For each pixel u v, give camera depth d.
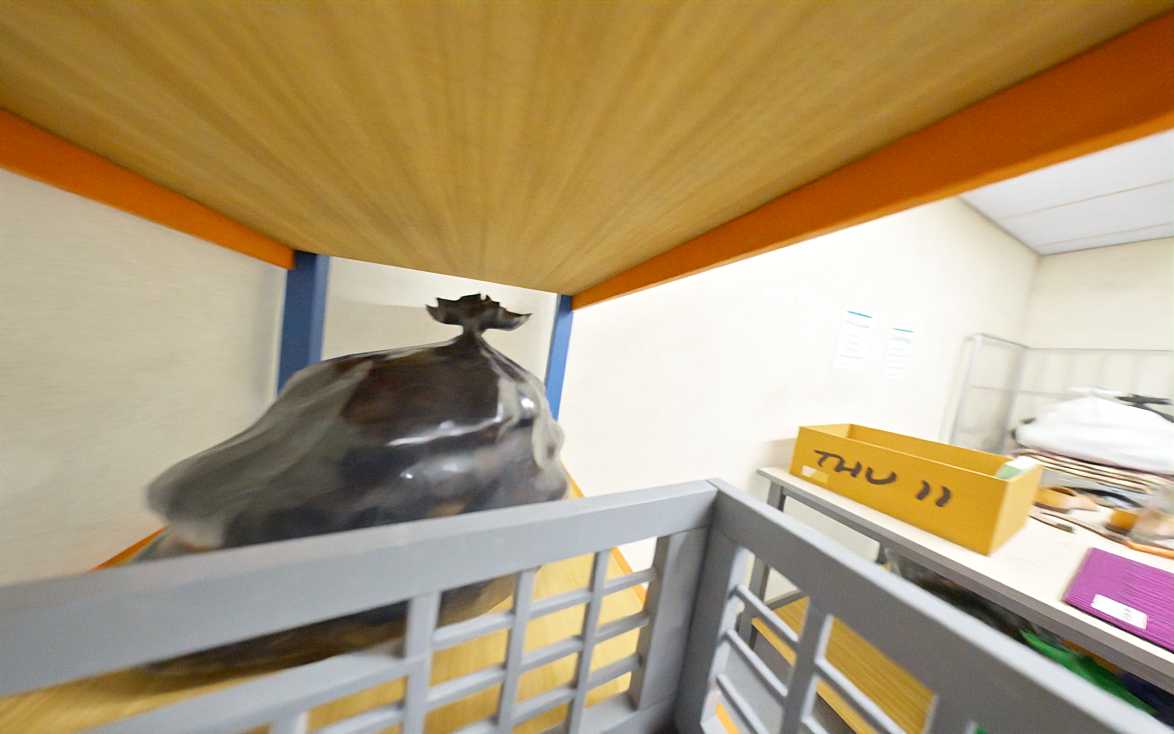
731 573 0.140
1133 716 0.061
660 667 0.150
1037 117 0.092
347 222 0.279
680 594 0.150
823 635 0.107
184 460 0.190
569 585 0.259
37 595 0.065
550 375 0.574
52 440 0.217
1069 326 1.659
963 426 1.538
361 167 0.181
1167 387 1.404
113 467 0.257
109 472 0.255
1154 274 1.463
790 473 0.933
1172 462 1.072
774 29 0.087
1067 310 1.671
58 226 0.206
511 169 0.169
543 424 0.315
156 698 0.158
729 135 0.129
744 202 0.181
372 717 0.099
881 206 0.127
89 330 0.230
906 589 0.091
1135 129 0.078
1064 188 1.163
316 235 0.329
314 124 0.146
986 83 0.097
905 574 1.005
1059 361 1.674
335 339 0.506
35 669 0.063
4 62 0.125
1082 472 1.205
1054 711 0.064
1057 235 1.519
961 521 0.615
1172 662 0.385
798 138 0.127
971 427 1.711
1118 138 0.081
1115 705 0.062
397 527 0.098
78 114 0.155
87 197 0.200
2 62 0.125
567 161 0.157
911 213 1.166
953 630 0.078
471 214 0.235
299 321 0.417
